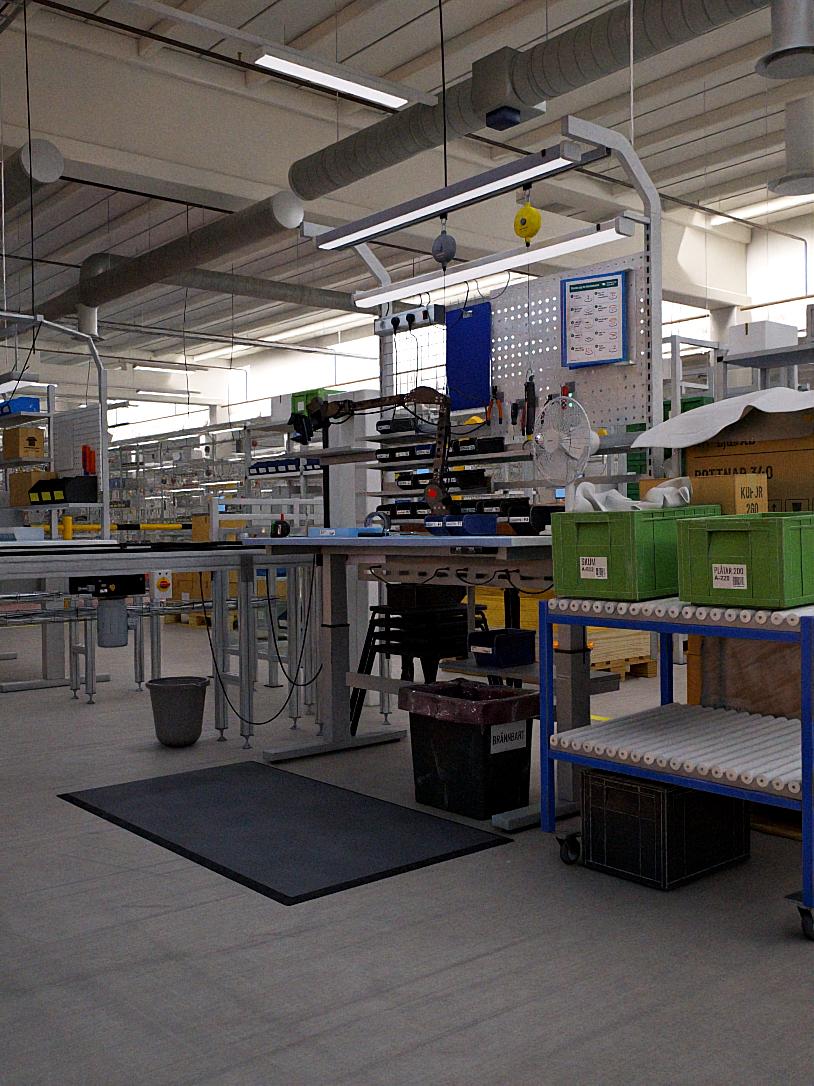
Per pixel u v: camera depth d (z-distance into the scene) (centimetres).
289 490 903.5
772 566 250.4
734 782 258.9
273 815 361.4
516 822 339.3
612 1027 207.9
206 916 270.6
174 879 299.6
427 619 455.6
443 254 421.2
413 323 466.0
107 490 693.5
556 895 282.3
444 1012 215.3
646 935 254.1
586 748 293.5
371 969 236.7
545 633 304.2
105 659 814.6
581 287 389.2
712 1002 218.1
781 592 249.2
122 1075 192.2
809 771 242.7
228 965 240.0
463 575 442.9
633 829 290.7
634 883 290.9
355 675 455.1
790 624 245.9
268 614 662.6
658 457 378.3
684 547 269.0
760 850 318.6
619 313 382.1
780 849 319.3
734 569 258.6
